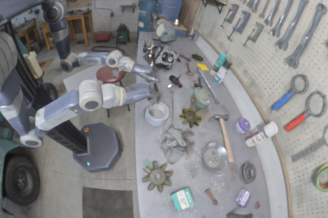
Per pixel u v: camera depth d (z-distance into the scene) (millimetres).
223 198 347
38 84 377
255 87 548
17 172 445
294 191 184
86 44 2487
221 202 335
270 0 295
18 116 152
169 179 387
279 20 288
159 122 500
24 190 428
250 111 607
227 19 664
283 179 291
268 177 391
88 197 821
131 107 1625
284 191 251
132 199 918
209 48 1039
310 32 141
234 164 451
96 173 1009
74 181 883
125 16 2581
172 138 449
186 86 732
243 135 565
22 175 501
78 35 2678
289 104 334
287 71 334
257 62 517
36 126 240
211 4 853
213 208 319
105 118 1442
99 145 992
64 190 779
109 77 1060
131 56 2451
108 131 1100
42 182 718
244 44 563
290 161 278
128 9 2437
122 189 968
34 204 476
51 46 2423
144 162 415
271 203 292
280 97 387
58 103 247
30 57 895
